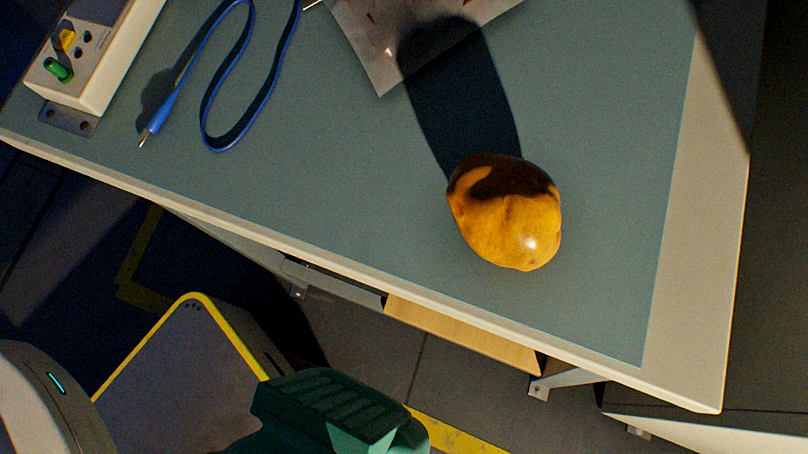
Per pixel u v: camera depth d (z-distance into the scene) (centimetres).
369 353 112.3
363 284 118.2
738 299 48.9
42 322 129.6
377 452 11.9
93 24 47.5
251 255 91.5
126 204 138.0
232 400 85.6
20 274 136.0
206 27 49.3
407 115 41.7
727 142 36.5
